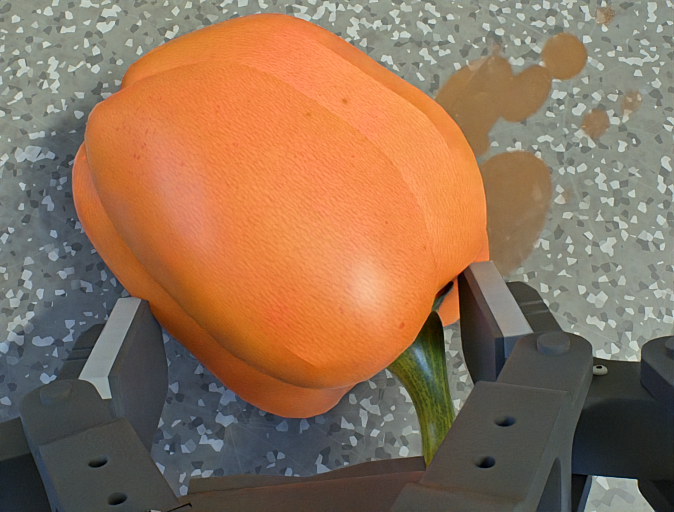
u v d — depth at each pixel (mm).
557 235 226
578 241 226
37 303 216
